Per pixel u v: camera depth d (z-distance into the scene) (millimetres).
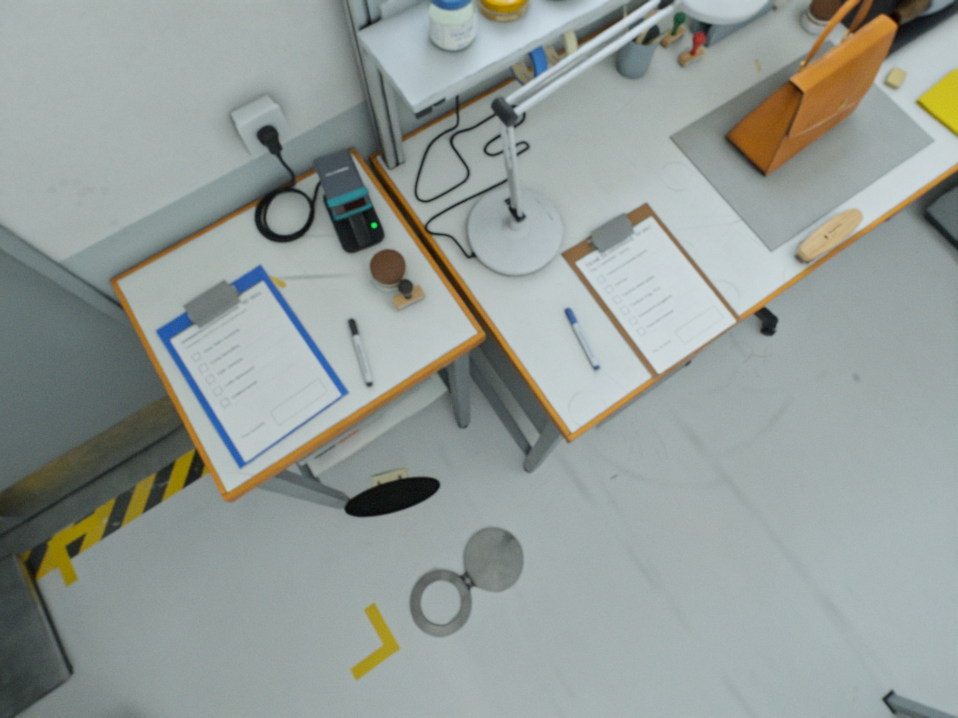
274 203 1194
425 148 1299
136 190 1010
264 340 1102
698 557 1907
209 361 1088
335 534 1909
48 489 1818
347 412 1067
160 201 1060
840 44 1130
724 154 1303
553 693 1781
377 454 1989
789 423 2045
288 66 985
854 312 2176
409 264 1158
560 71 850
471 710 1764
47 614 1793
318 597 1851
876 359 2122
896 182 1293
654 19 856
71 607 1831
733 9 856
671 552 1910
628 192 1274
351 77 1085
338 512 1930
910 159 1312
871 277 2220
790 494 1972
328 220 1184
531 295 1197
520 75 1088
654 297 1196
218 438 1049
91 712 1747
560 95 1348
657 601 1865
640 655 1817
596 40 856
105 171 945
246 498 1938
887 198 1281
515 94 848
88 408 1588
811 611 1863
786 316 2166
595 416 1127
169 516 1917
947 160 1313
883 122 1336
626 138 1316
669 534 1927
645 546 1914
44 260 1002
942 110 1341
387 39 923
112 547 1885
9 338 1216
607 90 1355
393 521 1925
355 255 1162
